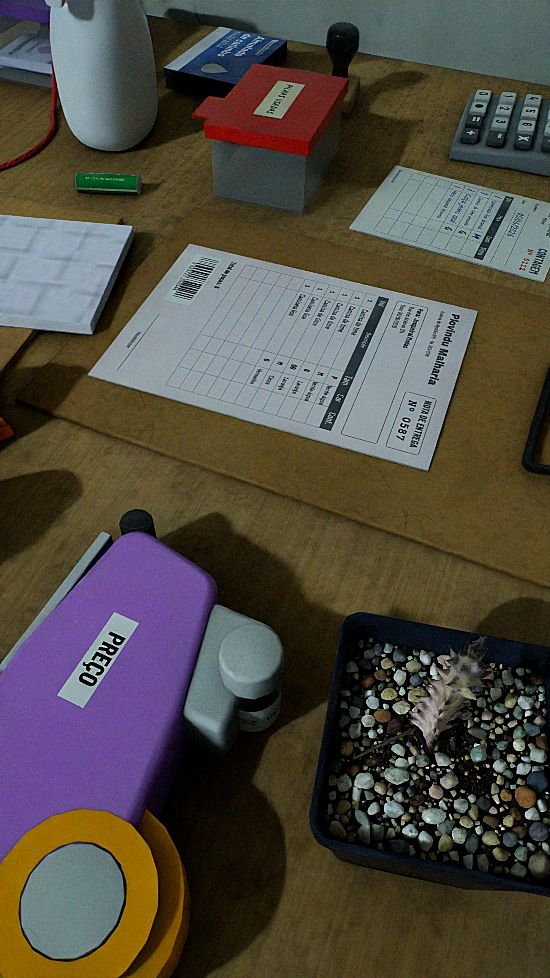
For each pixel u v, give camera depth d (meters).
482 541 0.370
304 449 0.407
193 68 0.677
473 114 0.640
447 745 0.247
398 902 0.273
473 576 0.362
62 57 0.549
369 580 0.359
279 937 0.265
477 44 0.798
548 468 0.389
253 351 0.455
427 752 0.245
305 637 0.340
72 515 0.380
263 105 0.542
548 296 0.504
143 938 0.231
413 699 0.255
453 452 0.407
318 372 0.444
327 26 0.840
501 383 0.443
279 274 0.505
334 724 0.248
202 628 0.301
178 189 0.580
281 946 0.263
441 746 0.247
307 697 0.322
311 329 0.469
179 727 0.280
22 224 0.521
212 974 0.258
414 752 0.244
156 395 0.431
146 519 0.340
